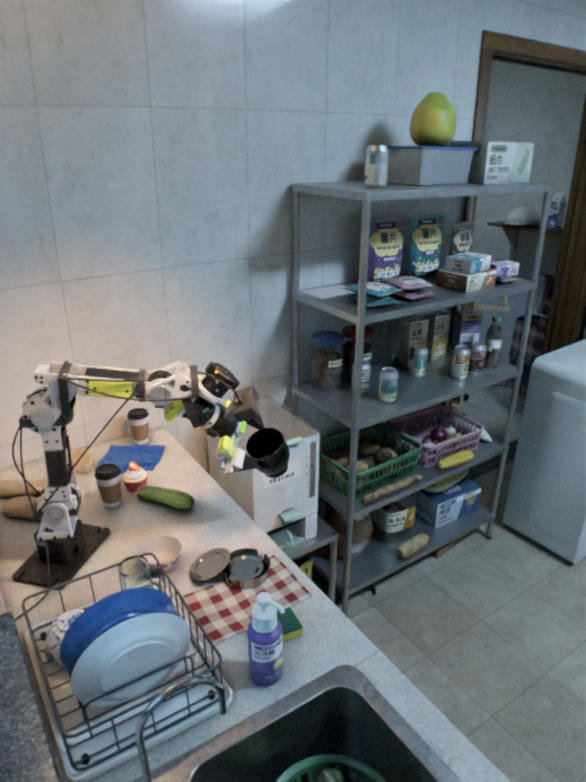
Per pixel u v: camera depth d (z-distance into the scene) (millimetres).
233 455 1221
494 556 2522
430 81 2021
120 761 843
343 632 1098
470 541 2619
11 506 1423
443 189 1706
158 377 1142
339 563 2279
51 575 1216
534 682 1916
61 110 1405
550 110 3582
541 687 1896
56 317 1577
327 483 2168
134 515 1436
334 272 2076
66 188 1477
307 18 1681
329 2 1702
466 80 2114
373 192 1562
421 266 2128
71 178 1475
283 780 936
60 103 1398
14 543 1327
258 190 1792
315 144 1849
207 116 1620
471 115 2188
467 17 2014
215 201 1725
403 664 1993
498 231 4134
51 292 1547
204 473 1621
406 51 1919
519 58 2272
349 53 1802
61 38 1348
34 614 1126
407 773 891
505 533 2671
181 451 1733
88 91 1424
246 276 1876
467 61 2085
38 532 1214
